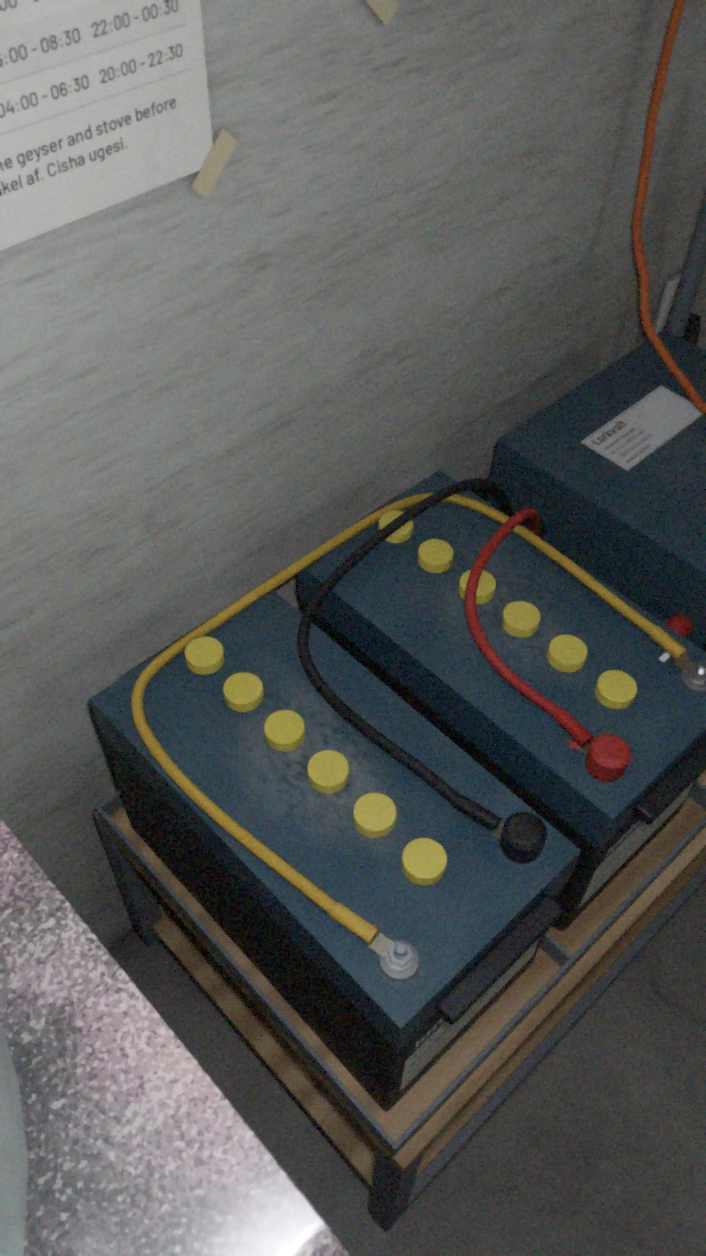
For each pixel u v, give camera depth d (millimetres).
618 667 779
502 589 829
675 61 932
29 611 760
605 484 926
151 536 808
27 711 827
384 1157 764
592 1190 1031
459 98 760
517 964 774
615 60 868
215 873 752
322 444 897
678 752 730
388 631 799
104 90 555
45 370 641
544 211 926
